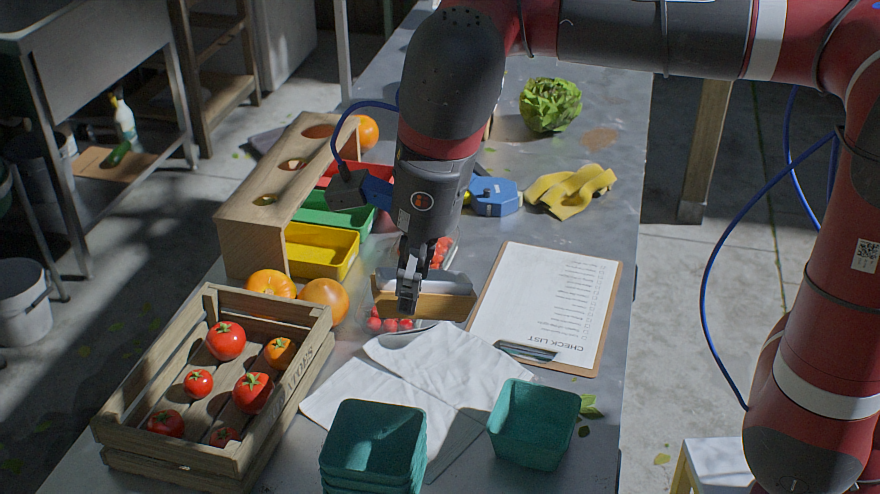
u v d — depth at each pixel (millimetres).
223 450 1063
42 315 2639
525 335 1367
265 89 4189
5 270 2683
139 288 2882
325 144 1630
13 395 2469
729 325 2717
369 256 1554
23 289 2731
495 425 1156
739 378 2519
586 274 1501
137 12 2925
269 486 1127
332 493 1005
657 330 2698
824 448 816
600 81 2183
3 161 2526
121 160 3159
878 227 684
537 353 1316
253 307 1336
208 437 1188
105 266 2986
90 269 2896
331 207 870
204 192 3393
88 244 3097
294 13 4165
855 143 677
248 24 3788
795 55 779
